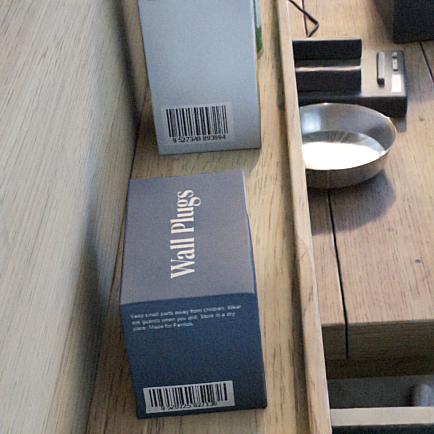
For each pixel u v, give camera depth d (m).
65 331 0.387
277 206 0.537
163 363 0.396
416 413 0.768
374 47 1.397
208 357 0.395
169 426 0.408
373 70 1.269
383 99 1.210
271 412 0.410
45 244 0.364
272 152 0.585
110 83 0.530
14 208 0.325
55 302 0.374
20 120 0.340
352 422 0.767
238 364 0.398
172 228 0.420
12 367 0.311
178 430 0.406
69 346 0.393
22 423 0.318
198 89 0.569
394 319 0.910
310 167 1.121
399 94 1.209
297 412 0.408
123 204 0.548
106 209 0.494
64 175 0.403
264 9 0.768
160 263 0.400
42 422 0.343
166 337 0.389
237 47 0.555
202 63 0.560
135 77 0.627
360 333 0.915
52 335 0.366
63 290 0.388
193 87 0.568
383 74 1.236
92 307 0.443
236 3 0.541
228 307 0.382
